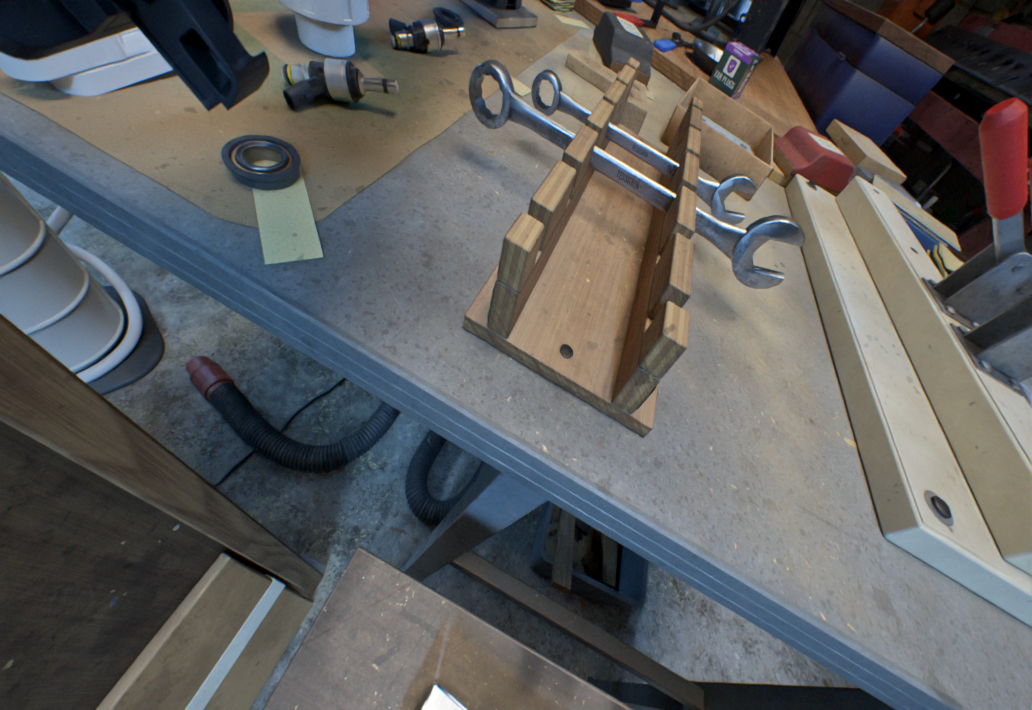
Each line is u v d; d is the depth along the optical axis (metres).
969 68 1.363
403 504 0.961
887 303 0.306
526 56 0.399
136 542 0.425
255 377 1.007
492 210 0.230
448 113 0.275
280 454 0.876
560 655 0.899
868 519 0.195
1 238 0.654
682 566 0.162
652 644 0.982
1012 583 0.177
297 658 0.177
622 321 0.200
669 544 0.153
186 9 0.083
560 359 0.170
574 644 0.921
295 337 0.163
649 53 0.475
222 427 0.917
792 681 1.054
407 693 0.183
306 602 0.768
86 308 0.815
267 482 0.887
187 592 0.539
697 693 0.486
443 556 0.436
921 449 0.210
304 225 0.172
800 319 0.289
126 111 0.173
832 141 0.654
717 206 0.257
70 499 0.340
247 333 1.064
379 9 0.335
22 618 0.340
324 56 0.259
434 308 0.173
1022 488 0.185
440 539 0.388
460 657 0.198
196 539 0.515
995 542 0.188
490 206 0.231
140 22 0.086
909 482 0.190
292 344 0.169
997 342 0.240
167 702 0.527
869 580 0.173
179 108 0.186
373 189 0.203
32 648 0.359
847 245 0.359
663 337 0.131
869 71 0.618
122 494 0.386
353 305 0.159
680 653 0.993
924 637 0.166
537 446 0.152
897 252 0.316
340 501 0.917
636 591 0.871
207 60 0.094
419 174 0.224
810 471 0.200
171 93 0.190
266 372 1.023
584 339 0.183
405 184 0.215
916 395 0.243
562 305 0.191
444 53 0.331
